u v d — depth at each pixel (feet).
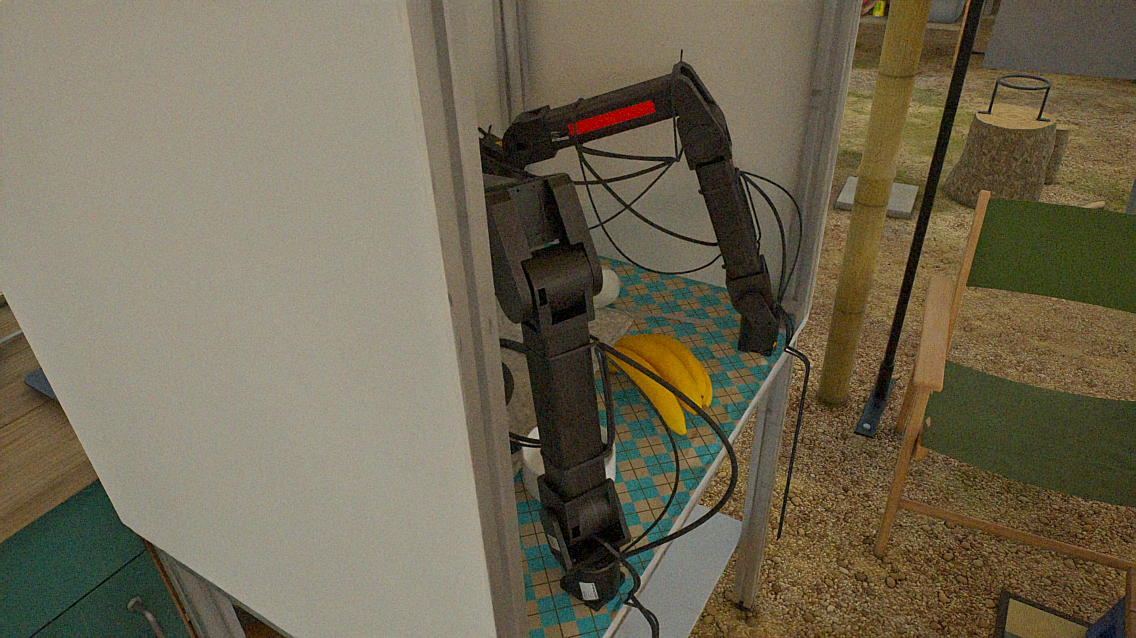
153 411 2.312
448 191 1.254
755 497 5.026
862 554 6.019
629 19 4.005
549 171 4.783
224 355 1.869
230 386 1.937
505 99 4.526
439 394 1.461
